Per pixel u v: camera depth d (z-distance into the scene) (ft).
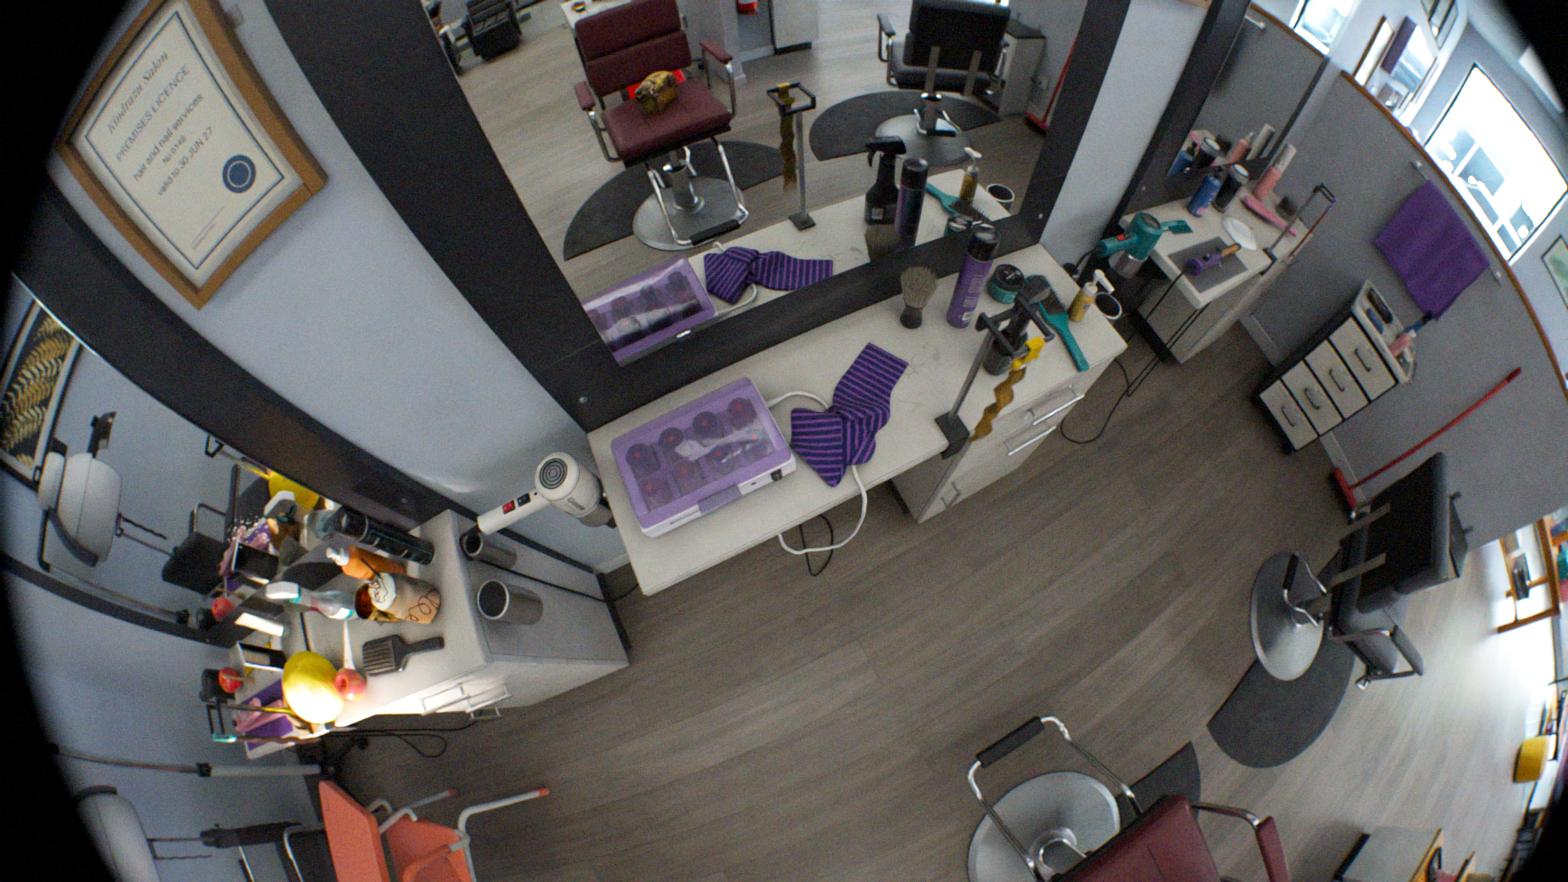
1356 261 4.050
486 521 2.552
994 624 5.120
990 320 1.912
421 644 2.389
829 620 5.203
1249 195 4.104
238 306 1.022
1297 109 3.089
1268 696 4.383
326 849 2.586
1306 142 3.923
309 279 1.216
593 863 4.050
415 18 0.744
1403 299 3.453
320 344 1.456
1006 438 3.753
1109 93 2.391
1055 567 5.333
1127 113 2.624
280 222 0.921
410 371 1.916
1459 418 2.838
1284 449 5.711
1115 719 4.584
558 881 3.906
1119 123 2.701
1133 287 5.526
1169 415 6.057
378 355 1.723
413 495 2.495
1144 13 1.795
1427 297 2.927
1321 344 4.365
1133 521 5.498
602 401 2.808
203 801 1.734
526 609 2.820
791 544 5.536
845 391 3.032
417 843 2.824
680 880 4.025
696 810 4.383
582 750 4.611
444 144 1.156
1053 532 5.495
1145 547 5.361
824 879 4.052
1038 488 5.711
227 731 2.884
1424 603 4.394
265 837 1.850
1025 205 3.040
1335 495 5.435
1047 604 5.173
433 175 1.220
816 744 4.683
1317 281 4.906
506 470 2.988
